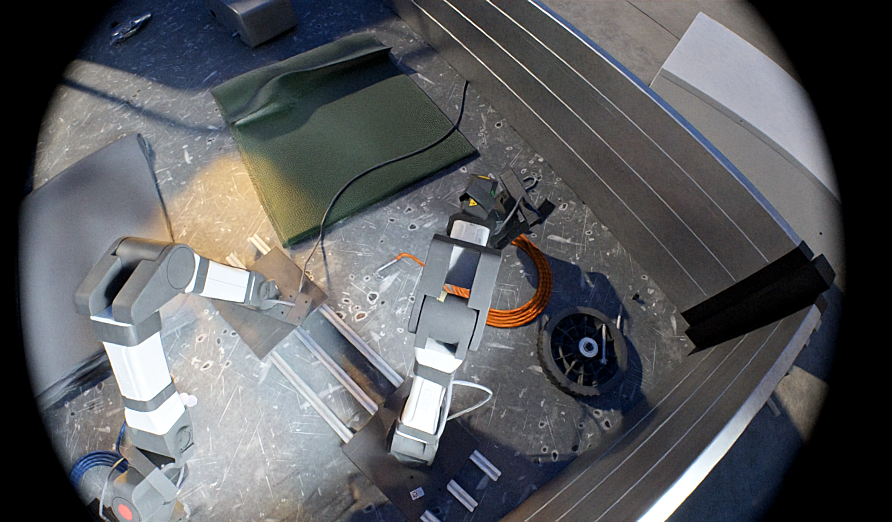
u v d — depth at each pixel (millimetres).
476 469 711
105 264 393
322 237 915
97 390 724
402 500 658
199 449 694
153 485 433
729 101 1054
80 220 885
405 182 984
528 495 693
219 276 566
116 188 931
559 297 877
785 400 1562
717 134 1123
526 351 817
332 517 660
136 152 973
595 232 961
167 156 1007
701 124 1139
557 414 762
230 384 754
